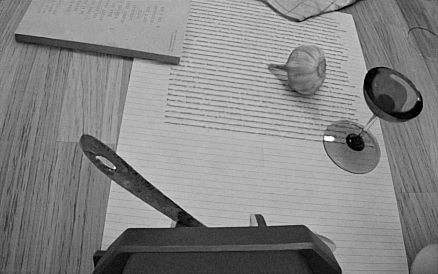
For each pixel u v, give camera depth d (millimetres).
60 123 423
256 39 544
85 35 479
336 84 526
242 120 467
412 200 451
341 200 434
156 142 432
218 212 402
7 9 497
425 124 521
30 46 471
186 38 521
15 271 334
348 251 404
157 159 421
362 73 548
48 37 468
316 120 487
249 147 449
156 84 473
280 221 409
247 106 479
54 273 341
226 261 184
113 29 492
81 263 351
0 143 397
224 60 512
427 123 522
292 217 413
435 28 650
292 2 598
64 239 359
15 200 369
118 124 435
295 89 486
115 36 486
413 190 459
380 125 503
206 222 394
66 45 477
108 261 194
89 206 381
